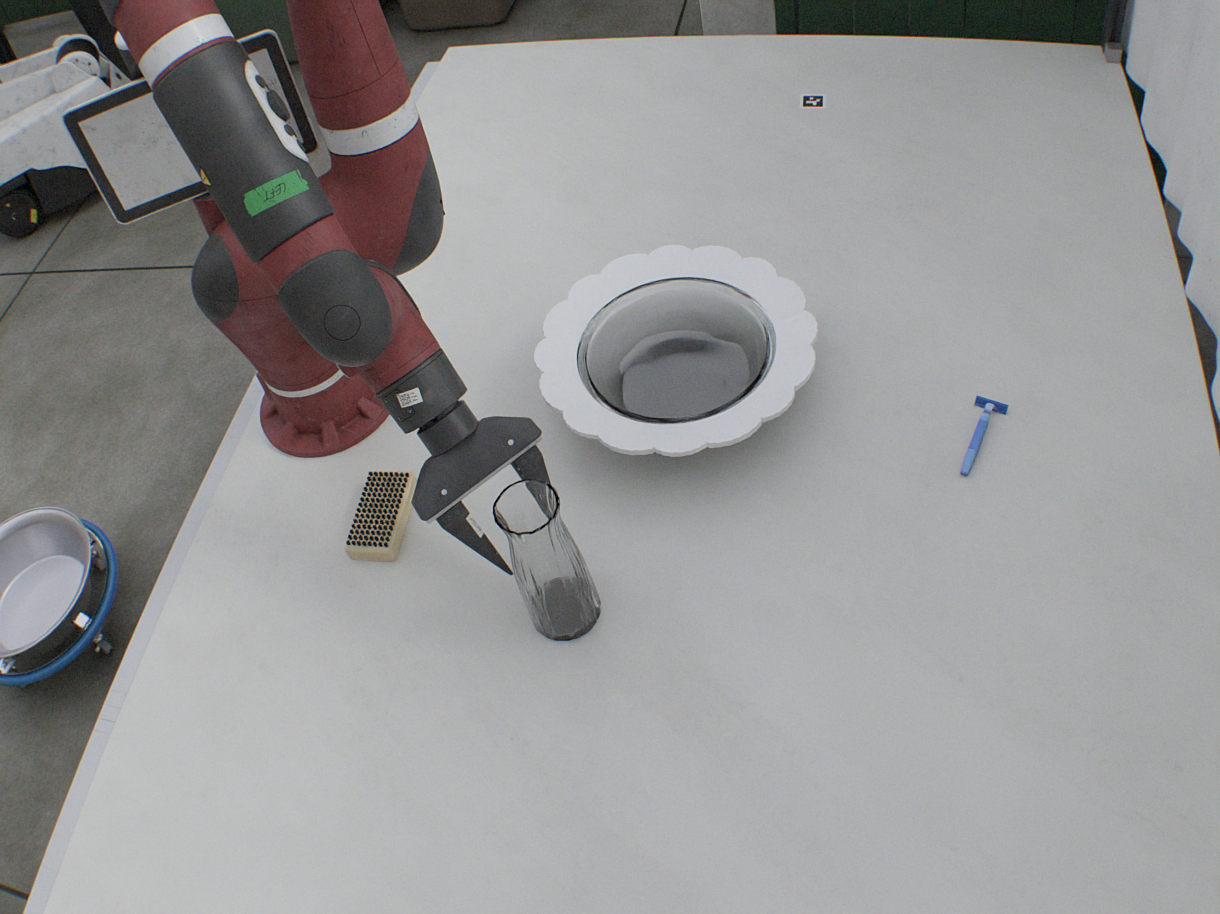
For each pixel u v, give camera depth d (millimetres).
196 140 843
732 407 1246
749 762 1043
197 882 1021
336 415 1385
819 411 1319
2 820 1869
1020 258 1444
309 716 1140
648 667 1128
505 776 1068
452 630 1190
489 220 1656
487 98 1894
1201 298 1324
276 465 1389
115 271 2996
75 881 1030
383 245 1130
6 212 3128
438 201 1159
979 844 949
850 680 1084
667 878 976
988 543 1163
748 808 1011
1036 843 939
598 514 1267
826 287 1457
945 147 1625
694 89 1817
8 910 1738
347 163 1078
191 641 1224
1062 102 1670
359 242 1120
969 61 1777
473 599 1213
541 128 1802
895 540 1185
